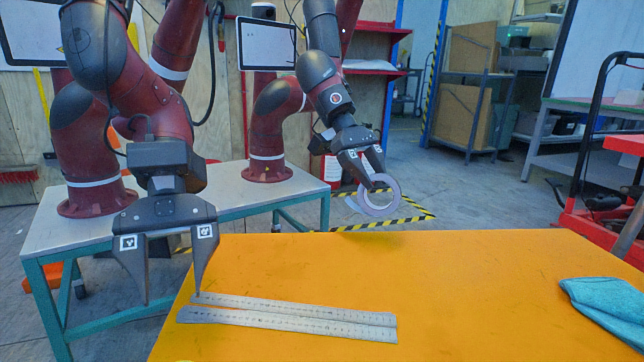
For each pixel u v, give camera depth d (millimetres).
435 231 727
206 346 415
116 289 1252
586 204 1568
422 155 3304
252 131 1114
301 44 2076
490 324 468
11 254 1444
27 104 1738
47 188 1038
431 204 2132
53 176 1899
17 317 1102
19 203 1893
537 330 460
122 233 399
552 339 446
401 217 1933
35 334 1038
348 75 2250
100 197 885
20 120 1754
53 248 724
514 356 417
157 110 462
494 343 436
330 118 668
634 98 2054
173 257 1465
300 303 492
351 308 489
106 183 892
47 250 719
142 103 442
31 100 1738
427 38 5643
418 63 5760
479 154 3359
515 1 3218
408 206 2089
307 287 531
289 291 520
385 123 2481
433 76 3349
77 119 763
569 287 520
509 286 551
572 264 621
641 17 2490
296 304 490
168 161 372
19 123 1757
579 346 436
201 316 461
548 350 428
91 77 385
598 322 471
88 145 820
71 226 815
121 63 399
